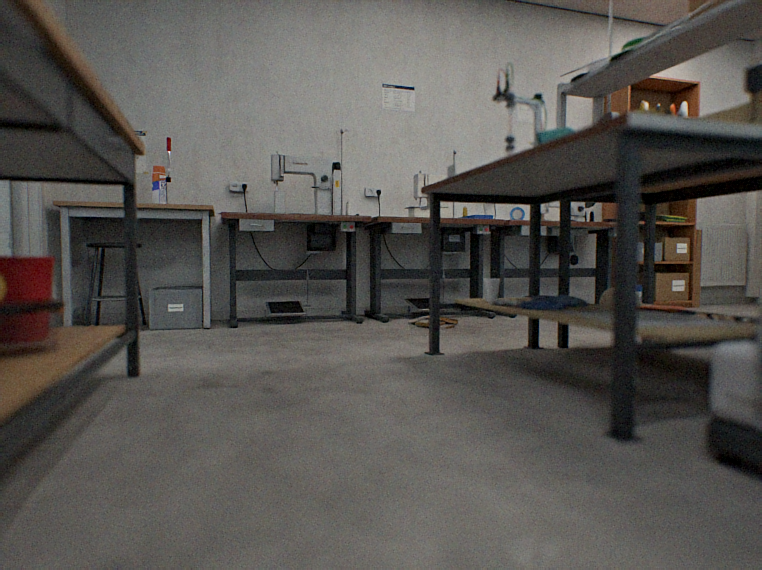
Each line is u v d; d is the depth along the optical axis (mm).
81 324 3525
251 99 3813
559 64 4569
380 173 4130
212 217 3770
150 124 3620
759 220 5223
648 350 1282
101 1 3496
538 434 1308
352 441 1256
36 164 1559
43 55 952
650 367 2124
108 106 1353
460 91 4302
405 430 1338
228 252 3815
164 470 1083
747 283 5291
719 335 1338
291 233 3944
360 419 1430
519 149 4490
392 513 900
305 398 1646
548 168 1749
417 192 3859
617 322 1268
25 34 761
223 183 3782
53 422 1402
